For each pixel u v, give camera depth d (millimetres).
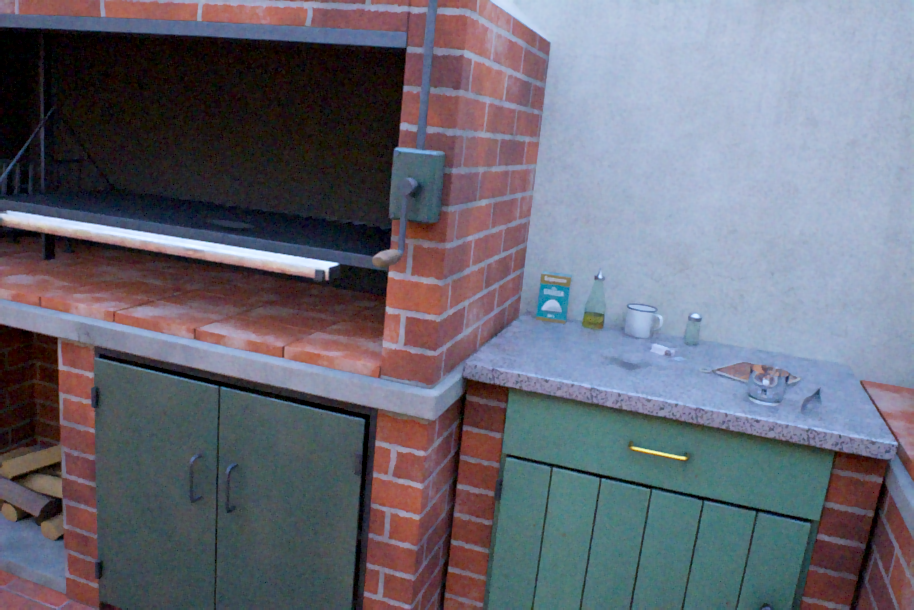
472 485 1827
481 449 1803
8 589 2080
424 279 1567
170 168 2454
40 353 2785
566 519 1745
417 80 1498
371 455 1680
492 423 1783
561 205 2206
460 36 1455
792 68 1953
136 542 1921
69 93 2530
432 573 1841
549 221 2226
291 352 1701
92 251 2529
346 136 2241
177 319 1831
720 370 1830
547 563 1780
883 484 1578
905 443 1556
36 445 2862
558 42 2128
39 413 2841
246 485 1776
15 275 2099
